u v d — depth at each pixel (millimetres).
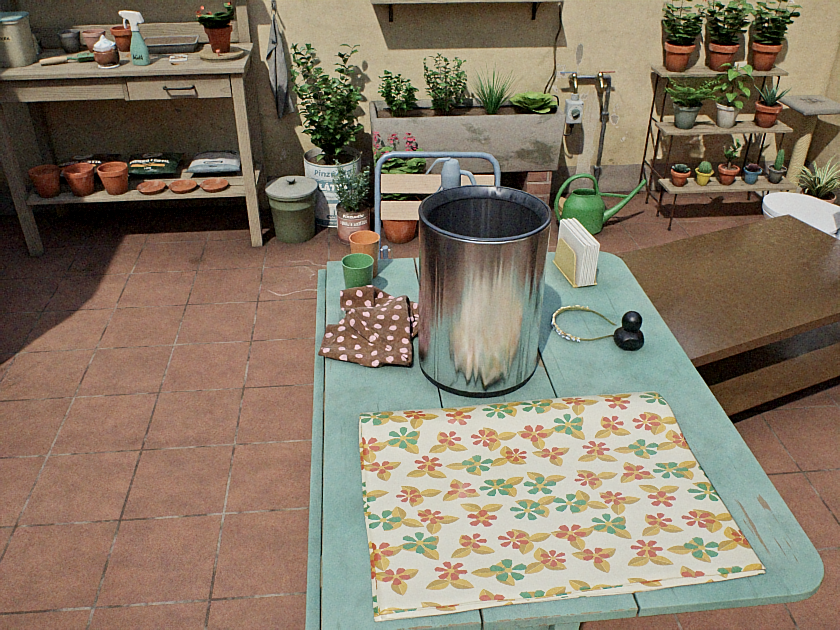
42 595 1954
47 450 2420
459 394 1489
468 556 1154
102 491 2270
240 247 3621
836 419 2563
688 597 1097
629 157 4101
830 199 3832
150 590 1972
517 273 1345
